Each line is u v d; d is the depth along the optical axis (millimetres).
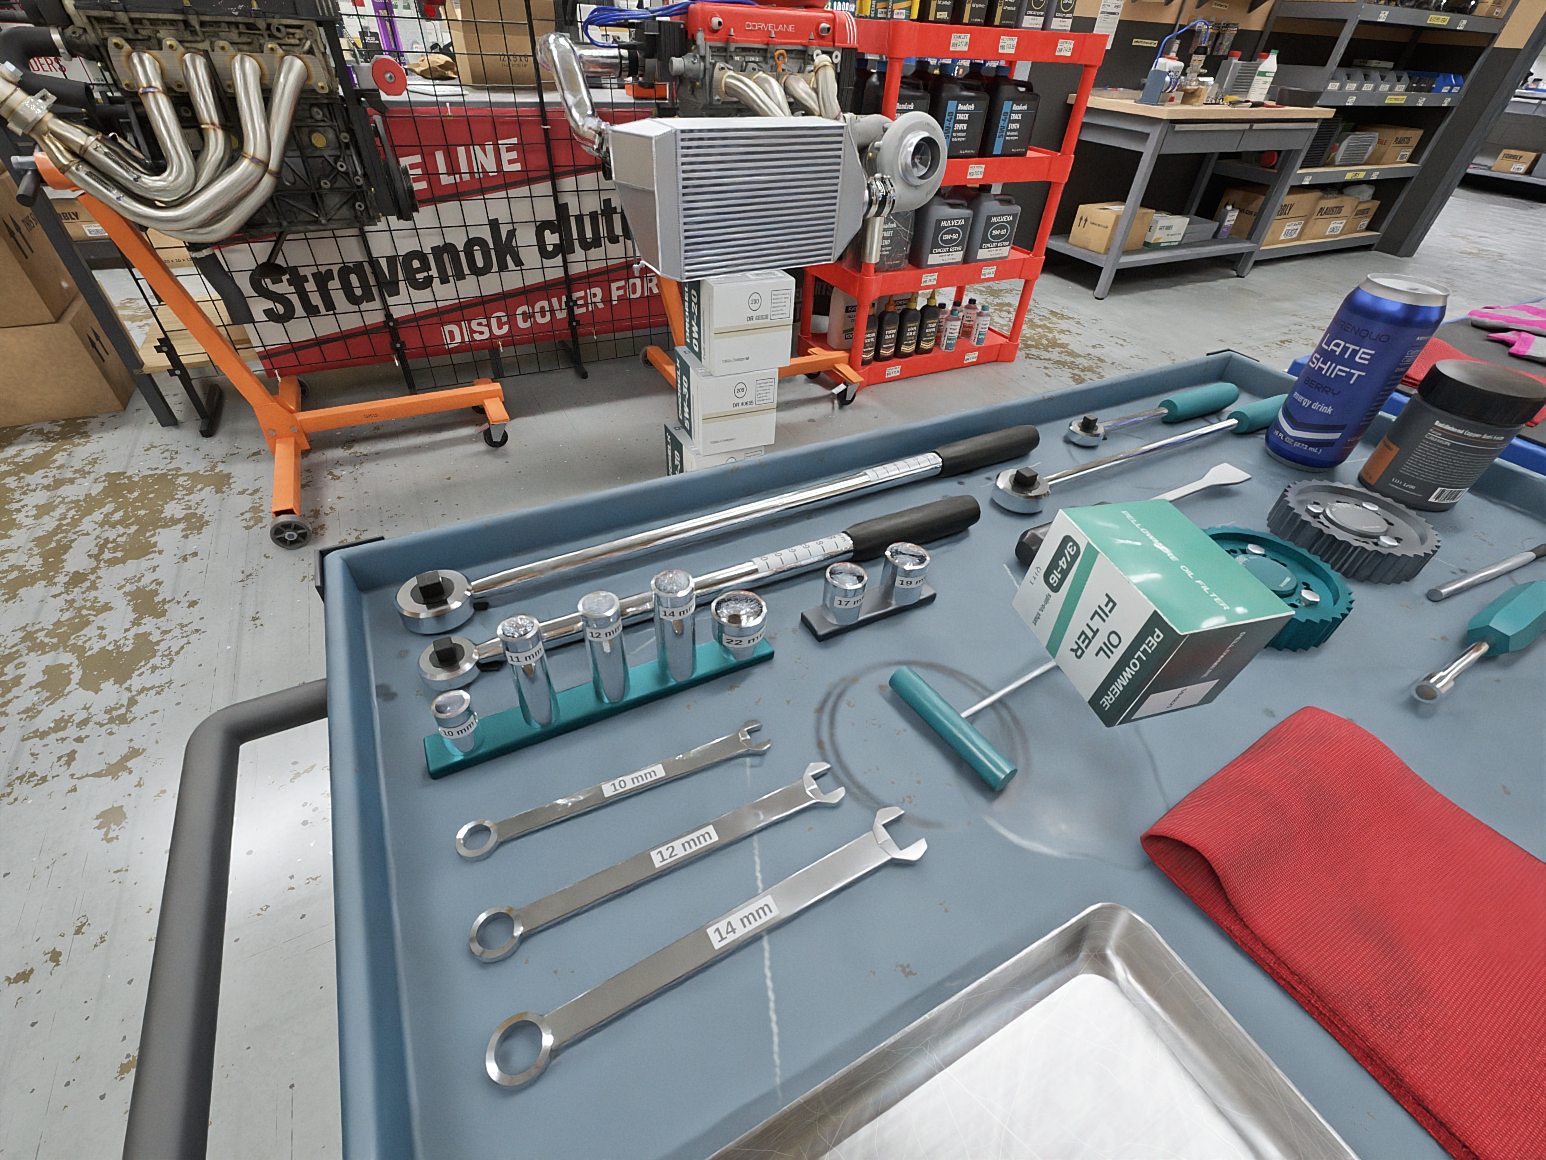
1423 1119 241
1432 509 561
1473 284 4459
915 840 315
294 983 1005
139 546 1750
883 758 349
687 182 1440
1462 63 4425
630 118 2278
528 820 308
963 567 475
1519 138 7615
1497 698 403
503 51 2279
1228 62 3769
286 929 1062
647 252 1579
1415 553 471
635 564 459
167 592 1625
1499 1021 261
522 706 334
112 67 1386
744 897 290
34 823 1172
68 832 1163
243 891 1103
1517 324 859
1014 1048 243
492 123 2111
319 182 1648
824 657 401
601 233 2451
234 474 2025
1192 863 306
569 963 267
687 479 493
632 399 2542
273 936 1053
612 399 2534
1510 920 293
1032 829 322
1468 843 321
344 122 1625
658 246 1499
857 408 2580
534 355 2808
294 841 1171
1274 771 333
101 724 1332
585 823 313
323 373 2579
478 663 370
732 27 1702
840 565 409
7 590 1603
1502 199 7212
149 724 1338
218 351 1815
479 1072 239
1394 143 4534
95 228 3298
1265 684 403
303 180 1634
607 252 2499
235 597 1624
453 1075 238
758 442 1864
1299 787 325
